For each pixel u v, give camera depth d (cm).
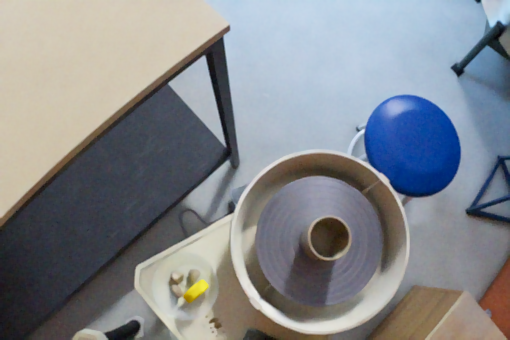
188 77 155.8
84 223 116.3
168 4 58.1
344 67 156.8
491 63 158.6
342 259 83.7
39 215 117.0
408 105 99.2
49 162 50.7
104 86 53.9
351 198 87.6
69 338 126.3
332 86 154.2
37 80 54.6
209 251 91.8
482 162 144.5
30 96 53.8
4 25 58.4
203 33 56.3
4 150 51.3
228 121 95.9
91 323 128.2
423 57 158.6
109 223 116.3
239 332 86.2
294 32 161.8
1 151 51.3
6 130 52.3
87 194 119.0
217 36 57.1
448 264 133.0
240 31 162.1
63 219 116.7
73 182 120.2
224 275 90.1
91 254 113.5
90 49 55.9
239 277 79.3
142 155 122.6
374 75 155.7
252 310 87.7
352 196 87.7
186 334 86.1
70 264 112.5
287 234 85.4
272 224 86.1
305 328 76.5
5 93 54.2
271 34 161.6
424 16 165.5
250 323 86.8
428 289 116.9
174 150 122.9
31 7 59.3
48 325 127.5
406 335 102.5
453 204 139.6
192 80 155.4
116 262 134.9
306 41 160.5
